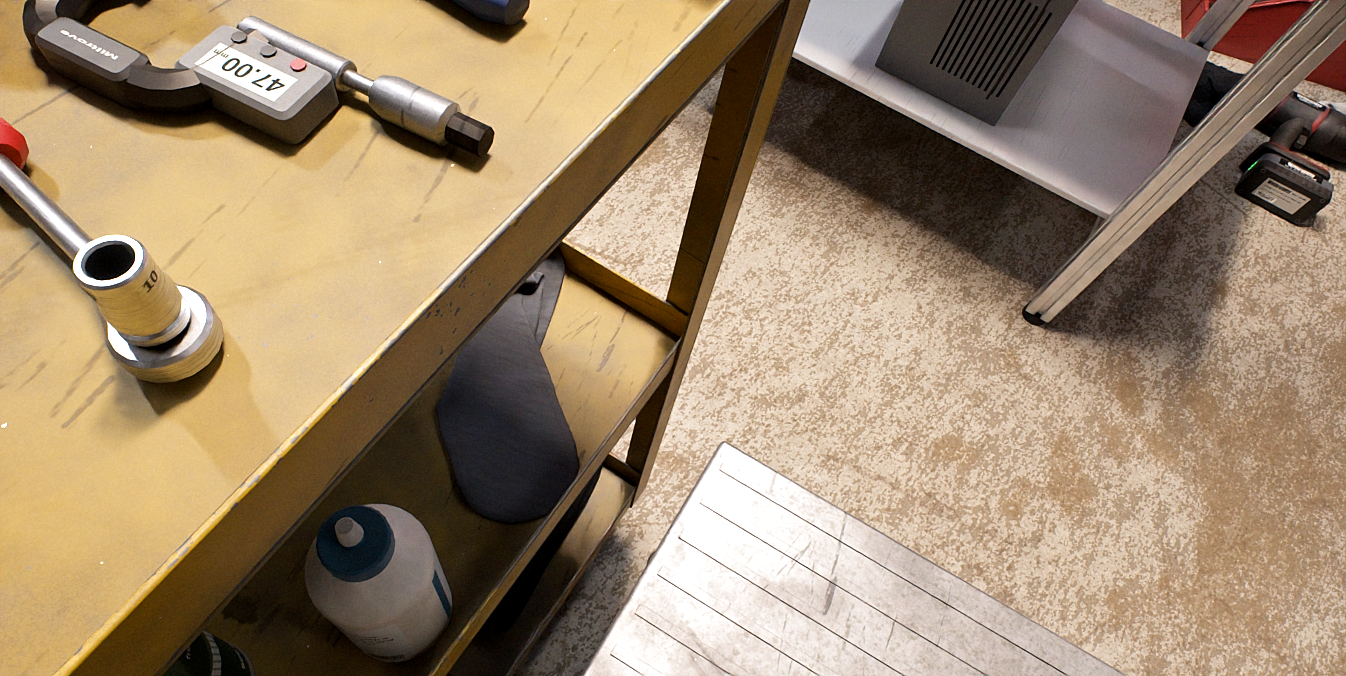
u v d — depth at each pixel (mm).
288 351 254
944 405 1269
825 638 575
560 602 899
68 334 248
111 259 216
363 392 221
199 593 202
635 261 1337
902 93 1269
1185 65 1388
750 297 1328
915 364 1301
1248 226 1544
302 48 299
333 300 264
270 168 288
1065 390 1310
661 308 677
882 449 1218
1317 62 881
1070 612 1127
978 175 1528
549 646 1025
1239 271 1484
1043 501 1207
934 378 1292
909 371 1293
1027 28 1119
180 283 261
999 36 1149
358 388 217
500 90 320
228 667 485
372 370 218
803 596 588
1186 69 1383
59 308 252
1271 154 1538
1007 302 1385
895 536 1152
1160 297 1431
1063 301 1297
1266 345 1405
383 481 602
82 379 241
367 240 277
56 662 204
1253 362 1383
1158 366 1355
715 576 588
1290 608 1168
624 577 1079
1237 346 1396
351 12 332
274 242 273
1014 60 1161
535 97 320
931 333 1334
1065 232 1481
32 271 257
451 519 594
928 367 1301
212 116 296
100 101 294
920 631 584
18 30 306
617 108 274
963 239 1444
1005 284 1404
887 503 1176
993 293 1391
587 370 668
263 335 255
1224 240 1519
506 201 293
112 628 178
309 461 215
